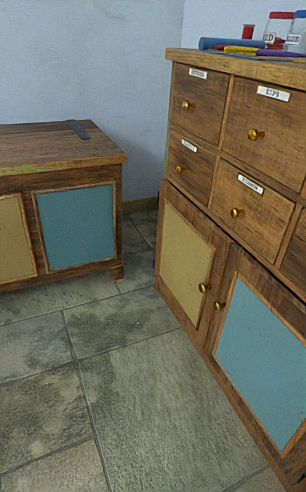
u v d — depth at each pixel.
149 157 1.628
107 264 1.225
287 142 0.505
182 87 0.763
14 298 1.178
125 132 1.499
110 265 1.234
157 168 1.685
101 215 1.080
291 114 0.486
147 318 1.131
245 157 0.605
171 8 1.277
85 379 0.924
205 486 0.719
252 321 0.657
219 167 0.690
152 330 1.087
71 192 0.986
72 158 0.928
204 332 0.883
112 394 0.890
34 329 1.065
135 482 0.719
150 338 1.060
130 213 1.753
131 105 1.437
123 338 1.053
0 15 1.077
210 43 0.690
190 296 0.913
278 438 0.652
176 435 0.807
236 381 0.765
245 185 0.622
